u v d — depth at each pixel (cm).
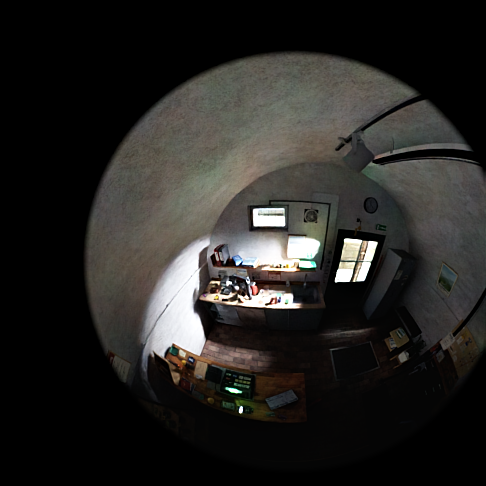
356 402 93.0
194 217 102.1
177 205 58.5
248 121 28.3
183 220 82.8
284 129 45.2
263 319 205.2
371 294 255.6
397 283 195.9
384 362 150.1
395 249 202.7
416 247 178.3
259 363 170.1
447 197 41.0
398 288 204.1
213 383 68.7
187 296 153.1
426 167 37.6
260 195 161.7
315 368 166.4
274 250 207.4
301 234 194.6
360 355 178.3
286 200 164.4
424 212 102.4
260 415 49.2
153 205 33.7
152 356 46.1
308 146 81.9
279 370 162.0
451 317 75.9
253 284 201.3
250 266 188.0
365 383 122.7
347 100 16.3
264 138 50.8
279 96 15.8
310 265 202.2
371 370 143.4
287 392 74.9
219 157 49.2
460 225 41.2
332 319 267.3
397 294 214.2
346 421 62.2
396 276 185.8
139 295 46.4
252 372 93.8
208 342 184.3
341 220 183.2
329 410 89.8
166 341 84.3
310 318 212.0
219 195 114.3
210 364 88.7
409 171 63.5
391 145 43.7
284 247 205.1
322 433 48.0
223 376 80.7
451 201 38.2
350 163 52.3
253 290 202.4
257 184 153.0
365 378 132.0
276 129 43.5
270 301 189.3
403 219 175.8
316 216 179.2
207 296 190.7
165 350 75.4
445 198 44.8
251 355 182.2
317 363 175.3
